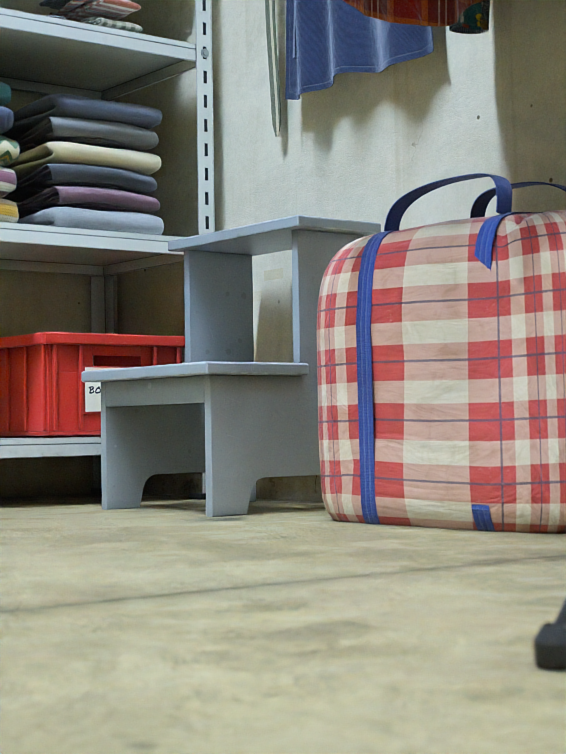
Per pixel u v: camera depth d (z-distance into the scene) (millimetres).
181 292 3103
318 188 2735
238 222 2939
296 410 2422
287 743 645
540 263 1854
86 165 2815
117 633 1003
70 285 3239
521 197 2323
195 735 665
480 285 1924
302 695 760
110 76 3141
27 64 3027
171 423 2659
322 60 2663
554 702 730
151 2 3210
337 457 2132
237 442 2343
